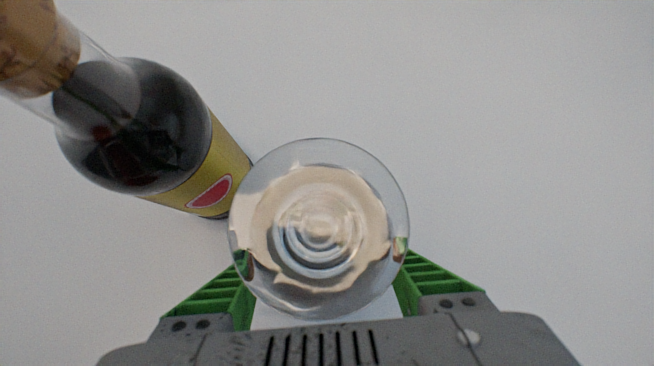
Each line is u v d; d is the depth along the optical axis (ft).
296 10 1.116
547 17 1.136
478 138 1.044
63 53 0.330
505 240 0.985
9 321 0.906
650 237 0.998
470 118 1.057
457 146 1.038
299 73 1.071
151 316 0.918
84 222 0.963
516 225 0.994
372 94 1.064
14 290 0.922
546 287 0.961
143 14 1.098
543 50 1.111
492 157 1.034
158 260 0.947
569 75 1.096
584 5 1.149
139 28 1.087
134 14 1.097
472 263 0.969
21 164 0.990
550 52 1.110
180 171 0.533
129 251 0.950
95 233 0.957
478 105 1.066
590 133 1.058
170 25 1.092
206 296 0.462
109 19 1.091
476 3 1.139
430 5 1.133
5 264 0.934
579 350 0.930
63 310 0.915
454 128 1.049
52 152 1.000
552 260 0.977
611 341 0.937
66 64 0.337
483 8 1.136
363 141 1.033
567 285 0.964
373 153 1.026
